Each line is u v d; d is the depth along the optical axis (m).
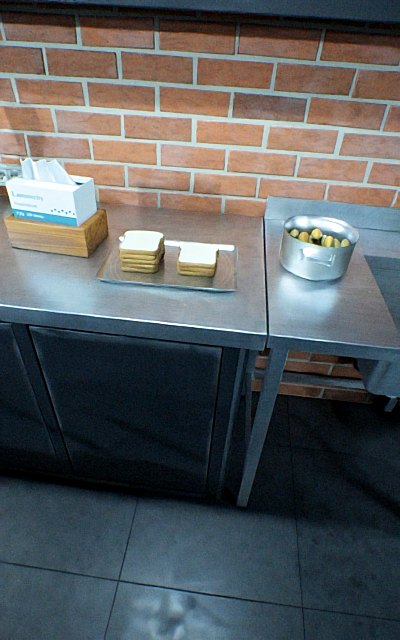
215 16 0.998
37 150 1.273
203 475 1.306
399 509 1.461
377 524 1.412
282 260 1.051
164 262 1.052
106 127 1.205
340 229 1.077
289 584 1.247
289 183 1.250
